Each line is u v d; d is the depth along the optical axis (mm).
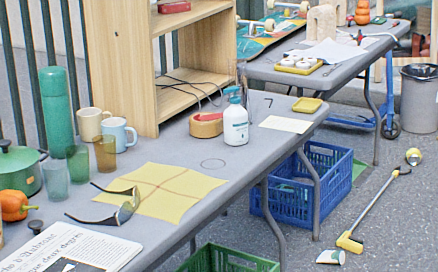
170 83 2475
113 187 1877
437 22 4354
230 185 1878
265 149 2080
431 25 4360
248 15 4416
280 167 3397
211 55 2550
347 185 3341
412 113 3970
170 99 2327
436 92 3901
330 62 2802
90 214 1751
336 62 2784
